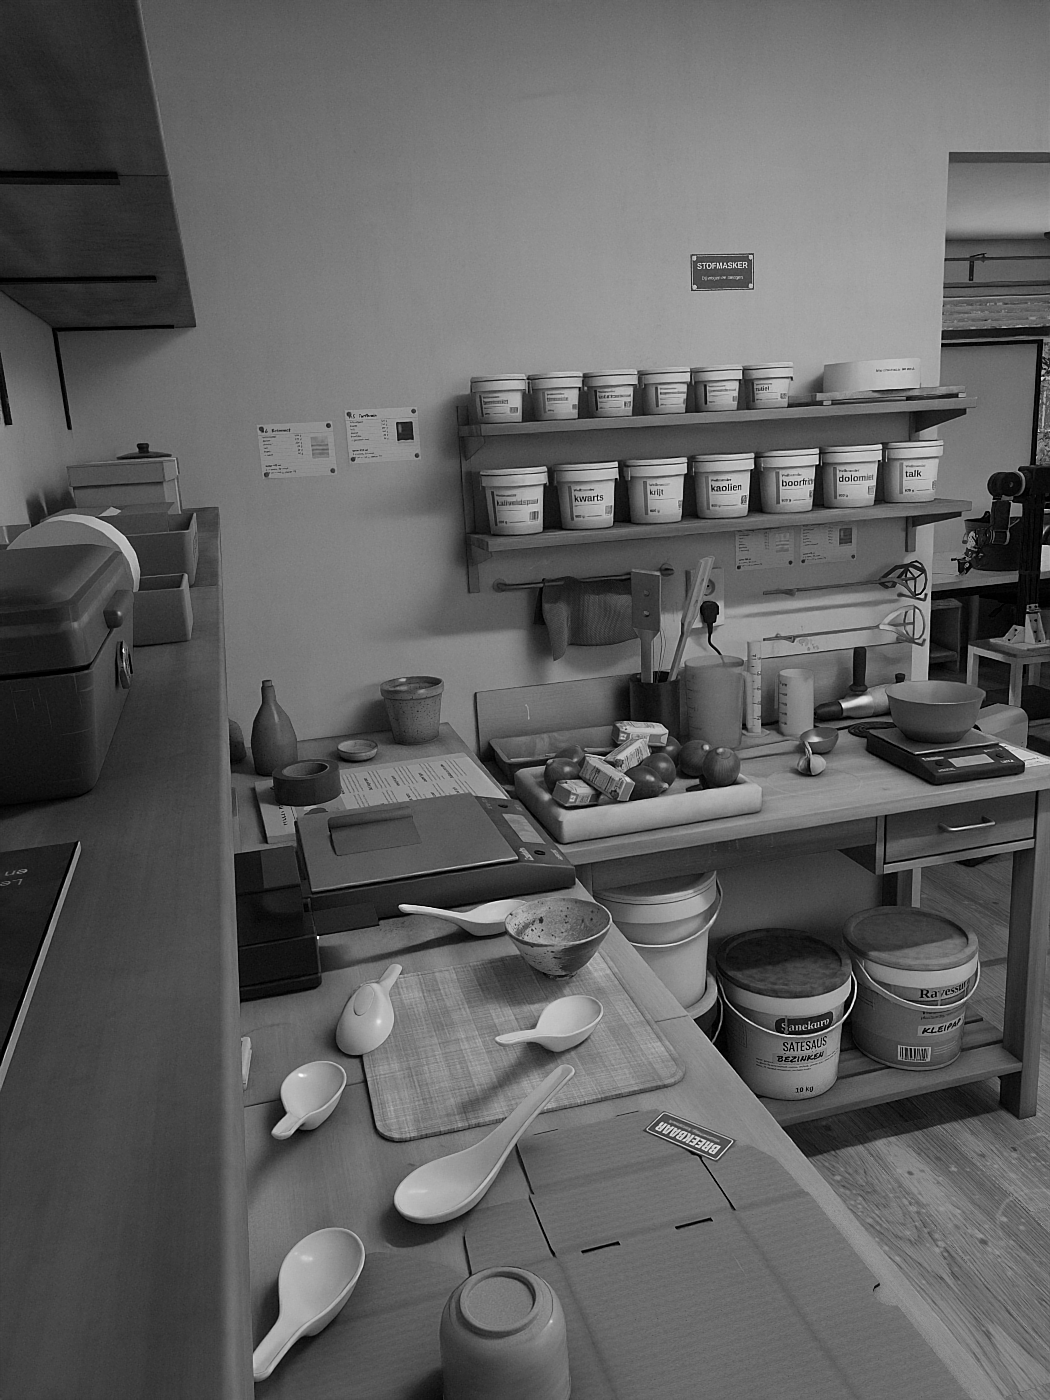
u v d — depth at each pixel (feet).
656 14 7.142
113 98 2.253
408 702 7.140
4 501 4.411
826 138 7.635
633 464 7.306
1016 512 19.249
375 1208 2.952
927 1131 7.673
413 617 7.582
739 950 7.684
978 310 21.206
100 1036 0.778
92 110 2.326
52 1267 0.562
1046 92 8.010
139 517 4.048
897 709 7.288
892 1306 2.531
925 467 7.815
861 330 8.026
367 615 7.491
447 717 7.811
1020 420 18.859
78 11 1.799
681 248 7.526
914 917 8.038
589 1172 3.032
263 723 6.707
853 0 7.475
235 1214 0.598
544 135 7.116
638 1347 2.456
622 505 7.819
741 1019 7.244
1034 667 16.255
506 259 7.222
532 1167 3.064
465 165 7.024
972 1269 6.443
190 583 3.186
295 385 7.035
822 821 6.612
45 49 1.961
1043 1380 5.702
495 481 7.033
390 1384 2.397
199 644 2.265
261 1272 2.750
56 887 1.022
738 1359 2.412
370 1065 3.591
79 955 0.904
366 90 6.770
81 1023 0.797
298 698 7.487
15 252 3.929
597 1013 3.729
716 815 6.521
